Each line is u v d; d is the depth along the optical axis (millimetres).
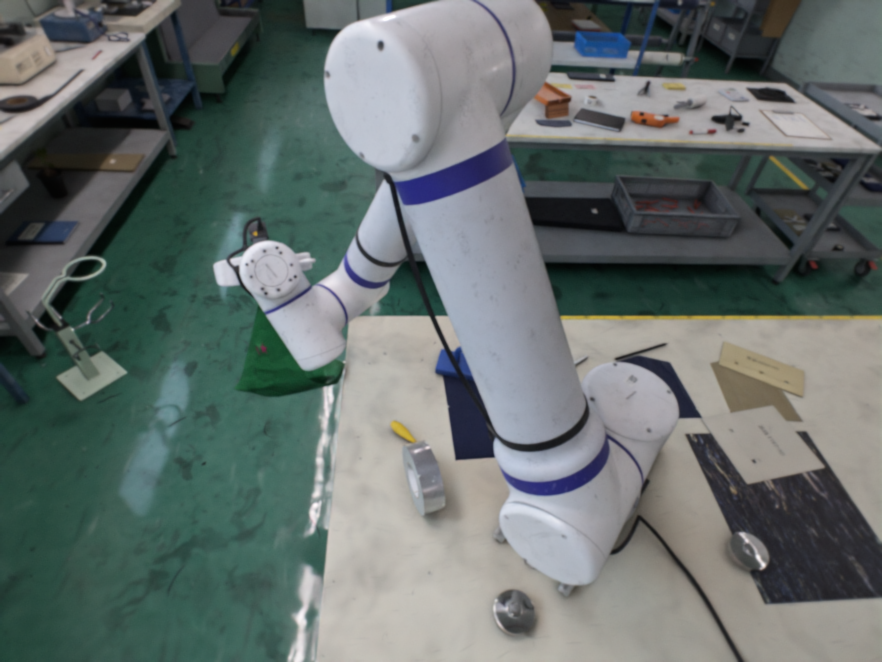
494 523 974
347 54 456
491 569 913
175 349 2347
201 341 2392
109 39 2965
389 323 1344
